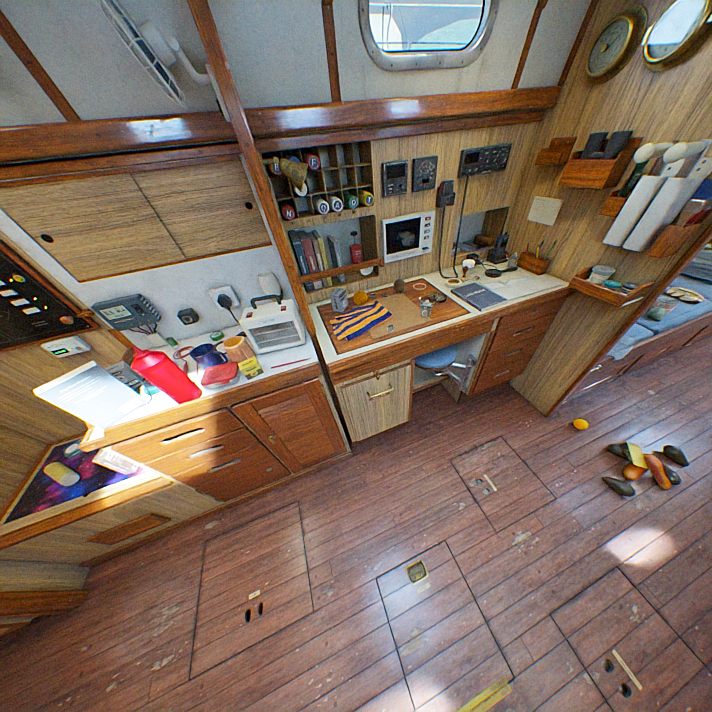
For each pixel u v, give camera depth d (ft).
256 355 2.972
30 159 1.954
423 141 2.949
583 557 3.269
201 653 2.924
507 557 3.335
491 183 3.635
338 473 4.384
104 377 2.177
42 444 3.596
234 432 2.845
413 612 3.025
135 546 3.743
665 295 5.221
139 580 3.491
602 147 2.801
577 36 2.702
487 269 4.096
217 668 2.827
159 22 1.724
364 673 2.710
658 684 2.501
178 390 2.303
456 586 3.165
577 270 3.480
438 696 2.559
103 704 2.705
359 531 3.703
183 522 3.833
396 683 2.642
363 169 3.185
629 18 2.268
